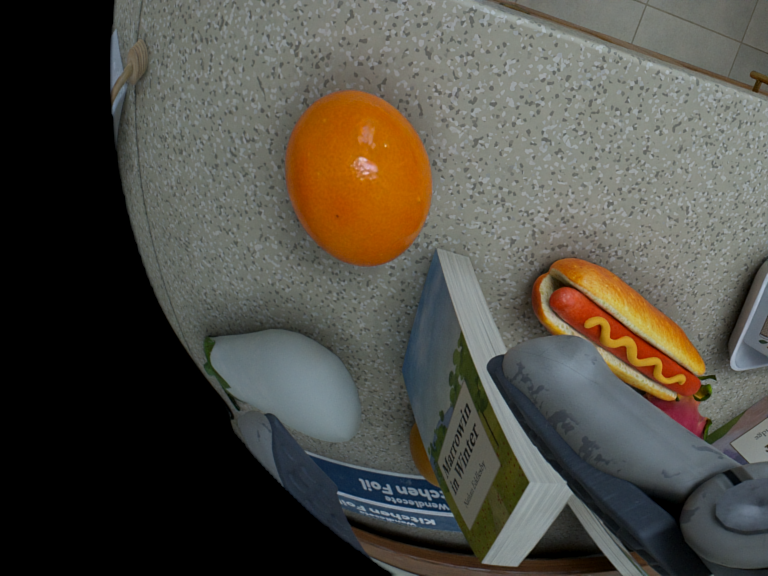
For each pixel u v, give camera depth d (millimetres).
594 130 310
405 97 249
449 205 274
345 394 198
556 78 291
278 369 170
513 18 271
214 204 188
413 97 252
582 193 316
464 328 216
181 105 167
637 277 352
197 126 177
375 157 187
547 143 297
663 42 1376
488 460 160
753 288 399
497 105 277
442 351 225
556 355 54
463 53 261
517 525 139
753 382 456
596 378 51
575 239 321
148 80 144
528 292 312
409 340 273
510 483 144
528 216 301
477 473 163
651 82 322
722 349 418
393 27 238
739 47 1499
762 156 381
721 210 375
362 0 226
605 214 328
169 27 154
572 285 284
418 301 274
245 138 199
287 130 215
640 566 343
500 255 297
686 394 340
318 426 168
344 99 194
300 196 171
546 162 299
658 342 317
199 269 177
